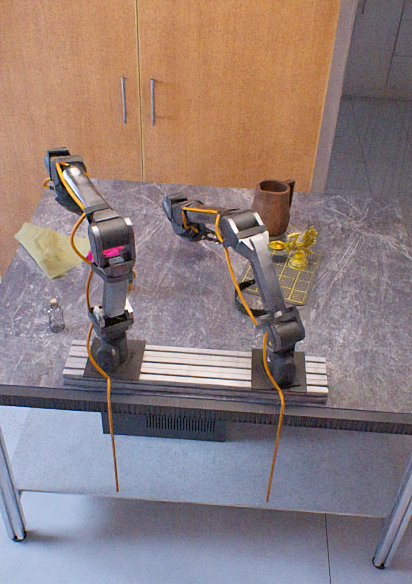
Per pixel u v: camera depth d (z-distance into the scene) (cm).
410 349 180.4
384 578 213.6
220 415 164.1
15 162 254.0
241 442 222.6
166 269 202.3
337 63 282.2
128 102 235.2
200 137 242.3
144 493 206.4
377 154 427.9
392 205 235.1
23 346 175.2
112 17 216.5
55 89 233.8
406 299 196.3
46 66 228.6
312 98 230.1
